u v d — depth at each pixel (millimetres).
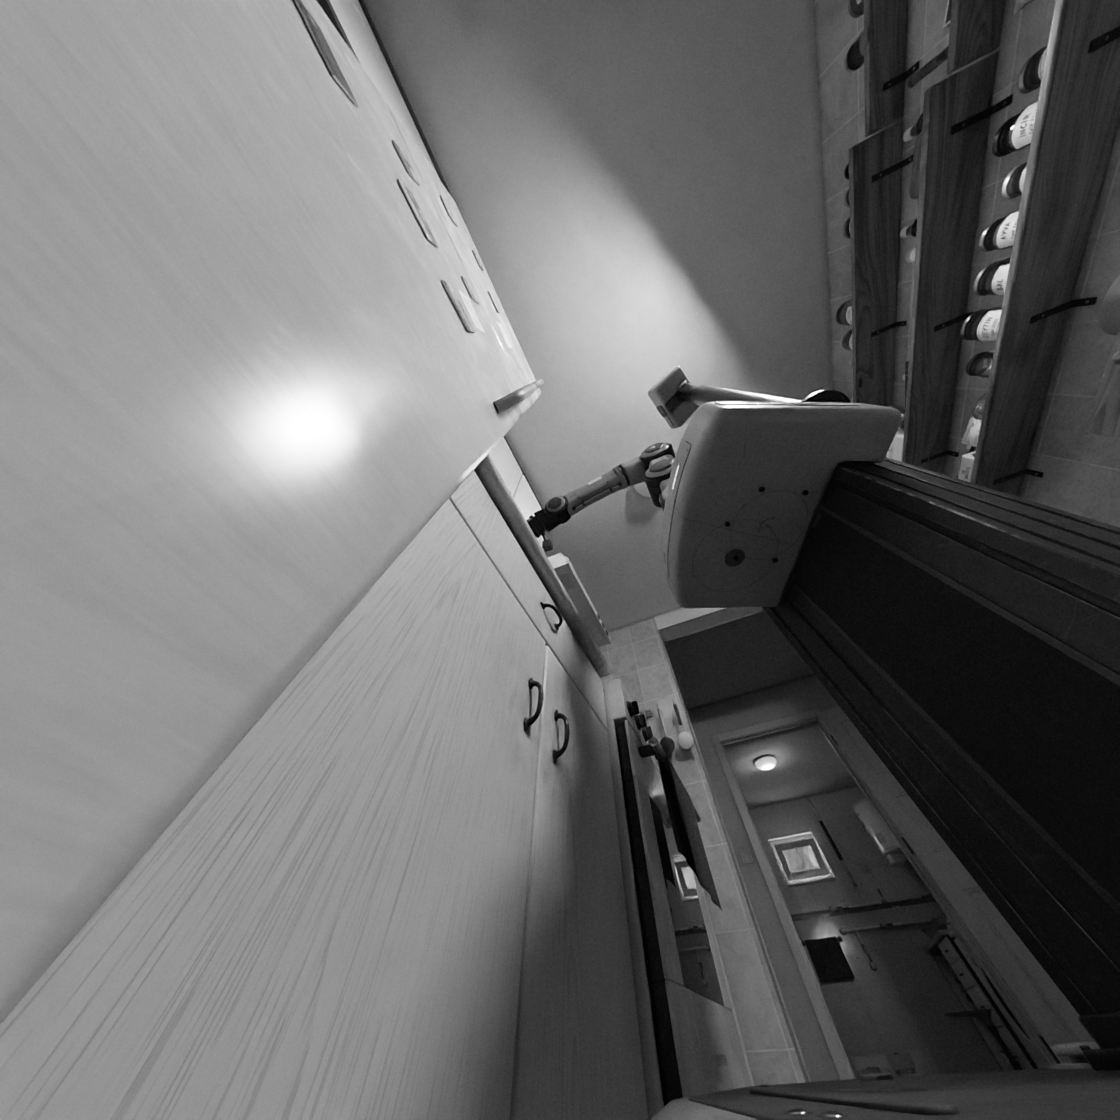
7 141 100
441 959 217
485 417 497
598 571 2389
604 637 1800
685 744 1665
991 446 1016
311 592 146
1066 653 209
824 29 1110
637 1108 349
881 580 345
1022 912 233
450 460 330
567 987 320
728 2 1109
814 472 402
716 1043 533
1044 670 220
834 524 408
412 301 387
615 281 1532
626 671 2301
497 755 359
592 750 638
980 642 257
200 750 95
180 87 172
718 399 703
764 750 3998
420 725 277
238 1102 122
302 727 193
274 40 293
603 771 652
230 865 144
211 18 218
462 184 1352
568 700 618
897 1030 3015
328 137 329
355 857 193
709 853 1353
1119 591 188
